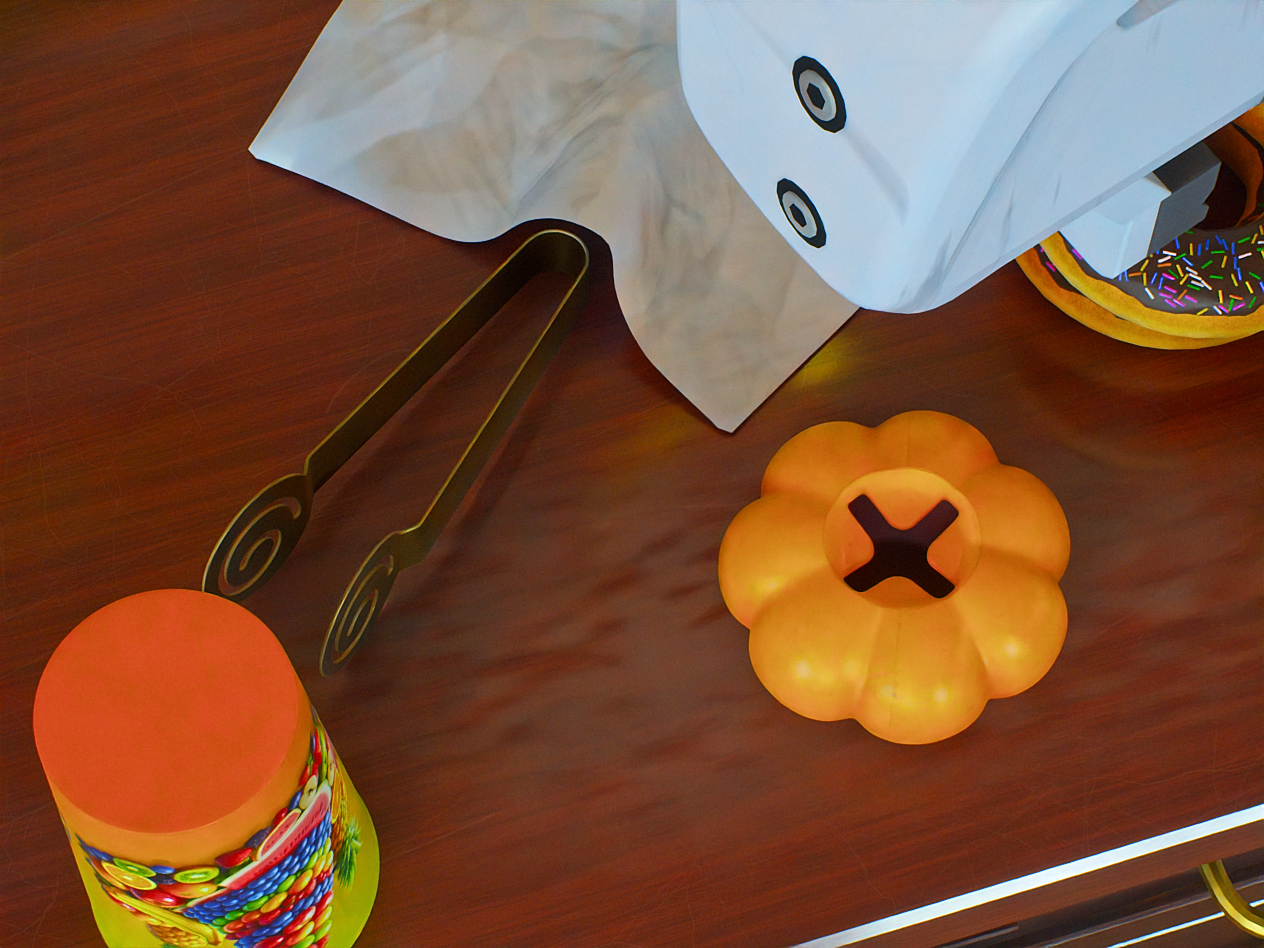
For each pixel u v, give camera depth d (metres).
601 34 1.008
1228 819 0.896
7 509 0.944
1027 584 0.875
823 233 0.332
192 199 0.989
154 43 1.014
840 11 0.305
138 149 0.997
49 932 0.887
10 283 0.977
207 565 0.894
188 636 0.788
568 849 0.895
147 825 0.767
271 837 0.793
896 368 0.958
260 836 0.788
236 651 0.786
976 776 0.902
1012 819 0.896
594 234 0.980
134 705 0.781
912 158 0.307
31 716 0.916
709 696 0.914
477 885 0.891
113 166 0.994
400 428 0.953
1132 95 0.330
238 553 0.904
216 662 0.785
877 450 0.894
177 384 0.961
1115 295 0.910
